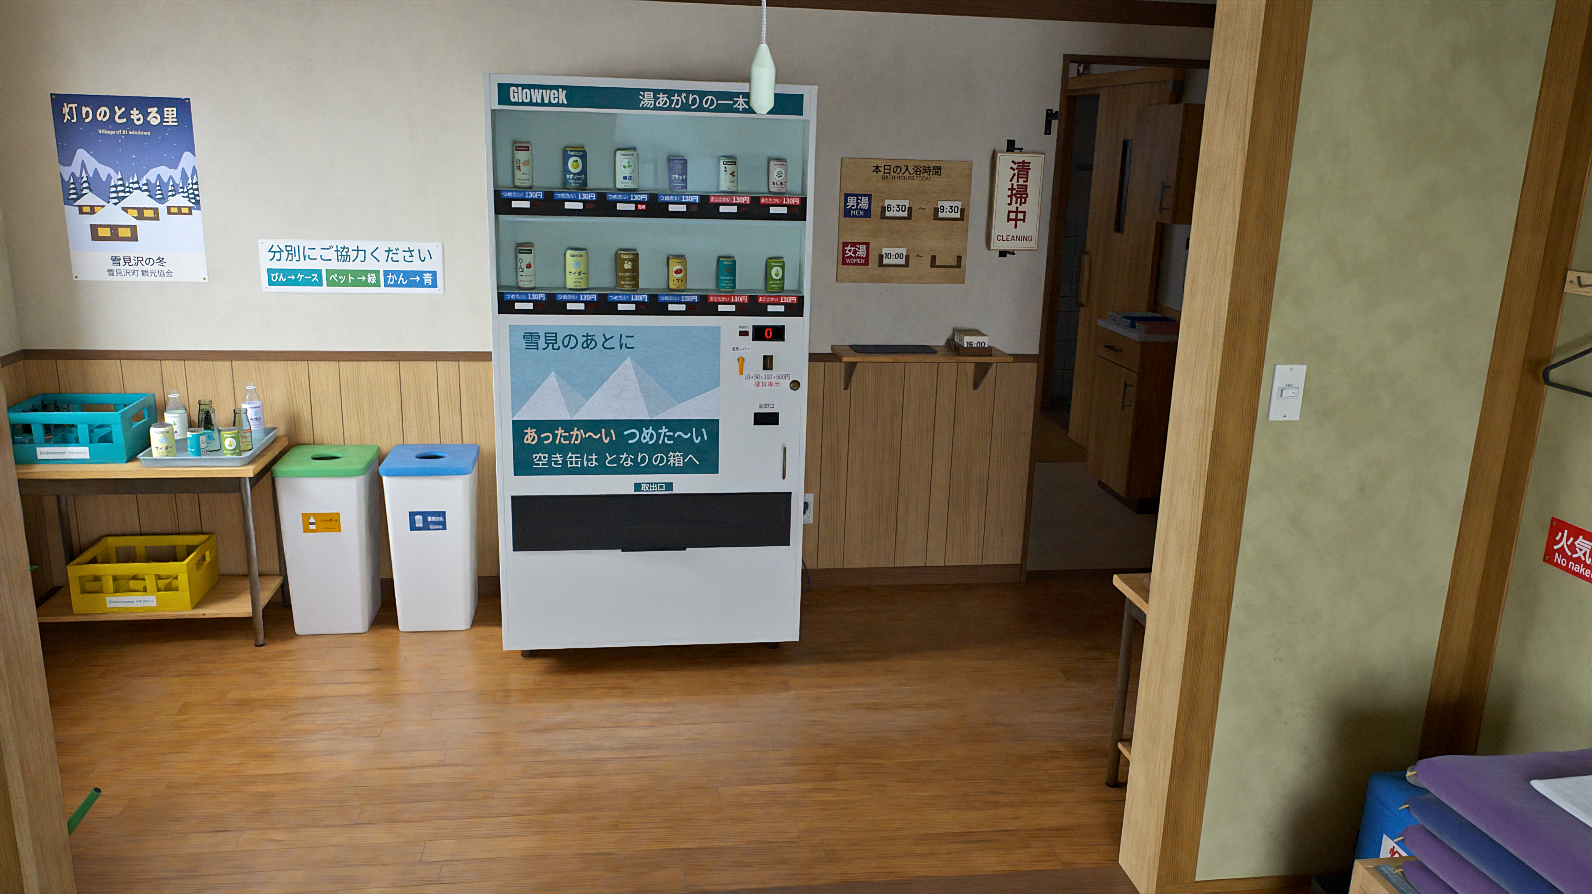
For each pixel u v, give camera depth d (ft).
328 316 13.410
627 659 12.869
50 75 12.380
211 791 10.092
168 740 10.898
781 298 11.686
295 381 13.542
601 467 11.867
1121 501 19.097
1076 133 25.373
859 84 13.598
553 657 12.862
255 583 12.713
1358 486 8.439
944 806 10.221
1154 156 17.903
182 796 10.007
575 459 11.808
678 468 11.986
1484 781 6.508
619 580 12.206
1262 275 7.896
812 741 11.247
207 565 13.318
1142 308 19.881
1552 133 7.934
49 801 7.894
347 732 11.140
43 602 13.435
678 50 13.217
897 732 11.470
